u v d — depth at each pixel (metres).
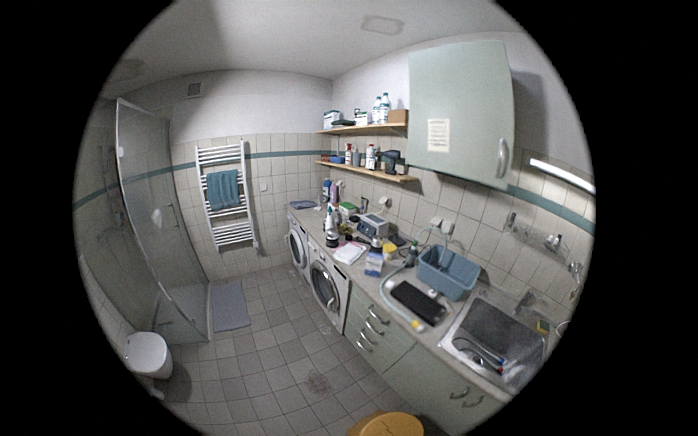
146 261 0.500
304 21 0.555
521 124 0.362
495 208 0.589
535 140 0.317
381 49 0.856
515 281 0.462
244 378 0.671
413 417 0.282
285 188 1.787
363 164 1.475
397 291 0.677
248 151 1.435
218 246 1.544
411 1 0.291
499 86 0.267
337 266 0.983
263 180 1.622
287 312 1.397
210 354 0.761
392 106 1.053
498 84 0.267
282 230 1.936
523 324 0.286
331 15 0.507
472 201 0.710
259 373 0.752
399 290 0.680
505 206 0.536
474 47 0.263
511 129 0.293
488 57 0.240
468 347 0.486
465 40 0.394
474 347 0.469
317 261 1.259
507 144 0.325
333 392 0.680
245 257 1.771
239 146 1.369
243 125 1.319
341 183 1.766
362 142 1.425
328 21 0.566
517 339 0.280
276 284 1.746
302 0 0.362
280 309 1.420
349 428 0.377
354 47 0.876
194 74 0.822
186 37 0.338
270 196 1.722
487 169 0.419
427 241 1.022
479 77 0.319
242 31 0.528
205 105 1.032
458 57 0.346
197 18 0.238
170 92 0.753
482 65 0.281
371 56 0.991
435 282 0.671
